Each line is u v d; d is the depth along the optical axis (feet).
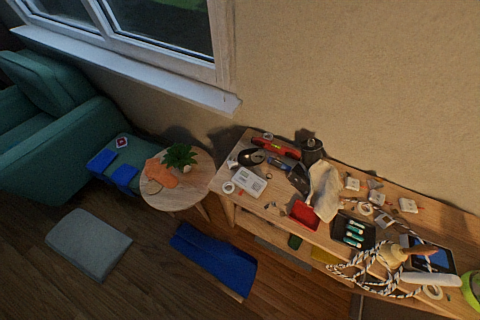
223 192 2.097
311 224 1.894
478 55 1.123
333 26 1.353
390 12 1.161
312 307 3.524
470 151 1.561
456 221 1.941
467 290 1.465
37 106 4.321
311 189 1.931
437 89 1.345
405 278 1.572
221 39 1.880
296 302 3.564
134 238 4.191
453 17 1.057
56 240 4.021
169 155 3.052
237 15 1.616
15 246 4.064
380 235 1.850
